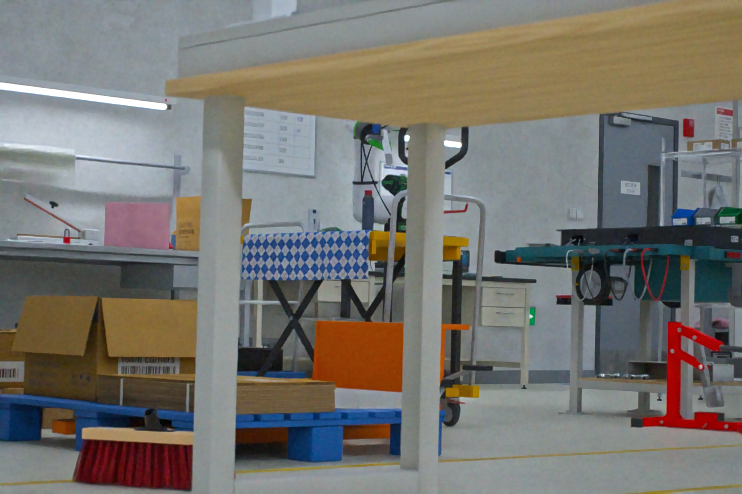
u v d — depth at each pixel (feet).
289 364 34.805
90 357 17.524
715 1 4.944
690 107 44.867
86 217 31.884
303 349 35.495
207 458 6.918
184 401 15.994
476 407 28.070
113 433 13.634
